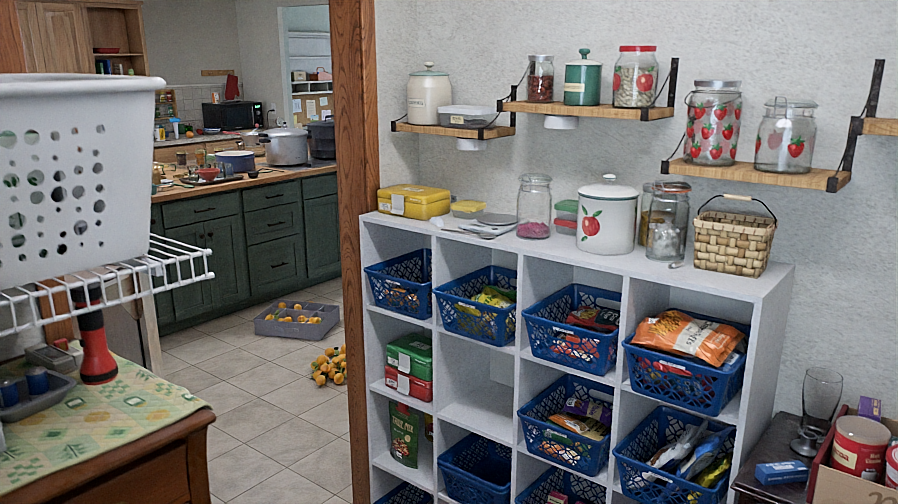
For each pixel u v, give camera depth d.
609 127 1.901
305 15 8.062
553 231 1.981
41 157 0.970
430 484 2.292
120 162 1.066
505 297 2.032
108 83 1.002
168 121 6.944
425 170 2.358
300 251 4.900
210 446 3.074
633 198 1.716
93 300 1.261
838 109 1.548
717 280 1.559
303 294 4.999
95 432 1.136
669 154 1.813
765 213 1.697
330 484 2.806
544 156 2.051
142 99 1.069
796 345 1.723
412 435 2.348
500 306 1.987
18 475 1.019
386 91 2.178
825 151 1.583
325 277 5.272
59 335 1.494
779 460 1.554
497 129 2.018
